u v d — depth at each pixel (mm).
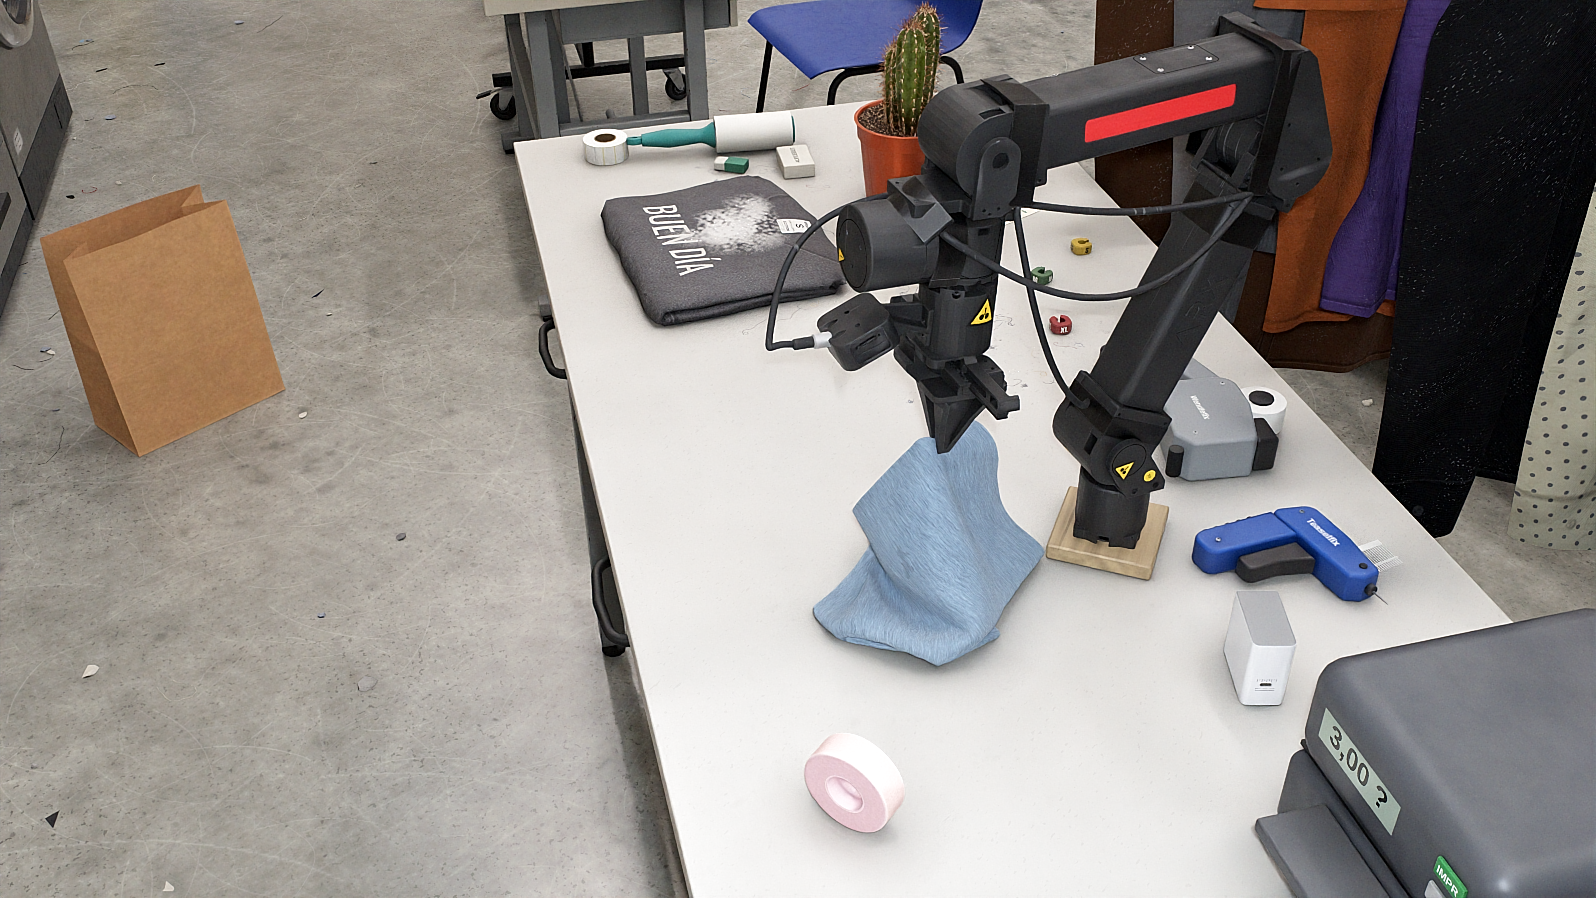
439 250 3651
